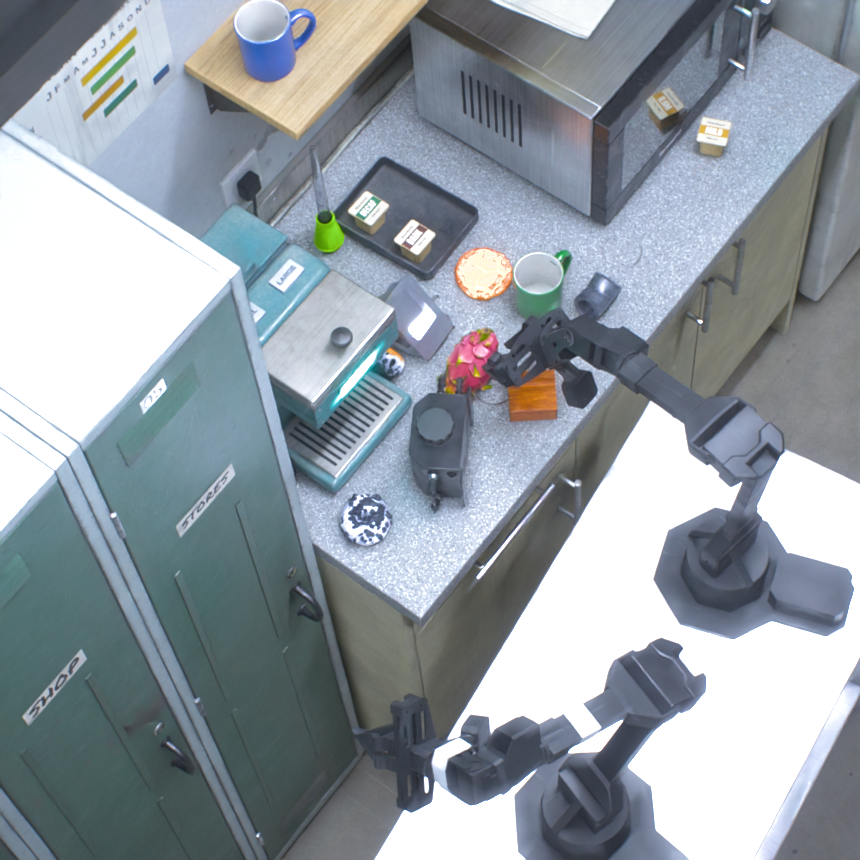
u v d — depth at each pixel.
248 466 2.742
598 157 3.263
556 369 3.123
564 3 3.285
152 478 2.519
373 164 3.489
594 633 3.225
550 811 3.020
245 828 3.609
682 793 3.104
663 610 3.235
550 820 3.014
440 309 3.332
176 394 2.439
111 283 2.403
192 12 2.951
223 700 3.159
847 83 3.538
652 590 3.250
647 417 3.384
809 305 4.391
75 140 2.883
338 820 3.960
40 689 2.586
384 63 3.533
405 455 3.276
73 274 2.411
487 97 3.343
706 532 3.163
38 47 1.025
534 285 3.390
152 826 3.207
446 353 3.352
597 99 3.202
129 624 2.708
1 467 2.306
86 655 2.645
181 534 2.680
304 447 3.248
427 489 3.215
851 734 3.974
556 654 3.213
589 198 3.385
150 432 2.437
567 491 3.615
